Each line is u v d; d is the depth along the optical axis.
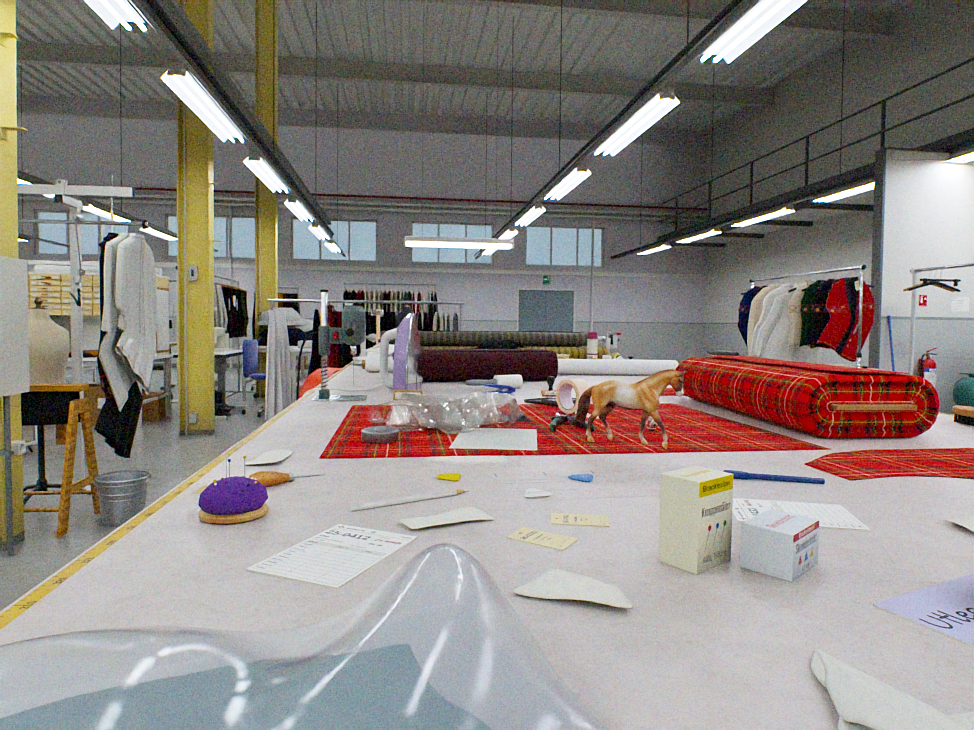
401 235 16.170
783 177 13.680
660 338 17.208
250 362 7.717
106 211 9.512
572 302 16.891
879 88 10.886
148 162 15.289
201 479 0.933
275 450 1.122
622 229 16.939
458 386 2.398
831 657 0.434
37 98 14.898
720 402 1.748
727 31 3.559
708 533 0.601
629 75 13.428
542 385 2.476
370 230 16.169
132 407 4.007
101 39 12.044
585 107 15.436
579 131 16.673
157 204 15.357
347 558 0.621
